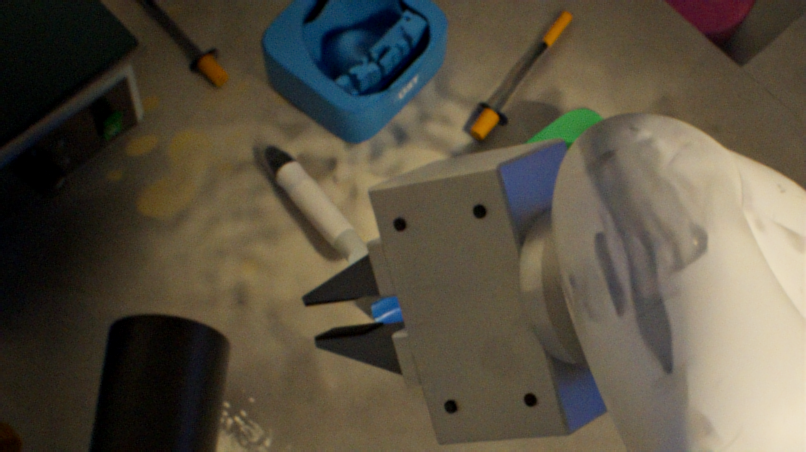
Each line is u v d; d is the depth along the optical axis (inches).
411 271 35.74
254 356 49.01
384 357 37.46
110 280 49.48
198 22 52.42
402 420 48.68
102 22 47.50
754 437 28.16
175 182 50.62
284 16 50.81
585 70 52.75
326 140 51.40
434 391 36.34
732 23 60.40
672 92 52.70
